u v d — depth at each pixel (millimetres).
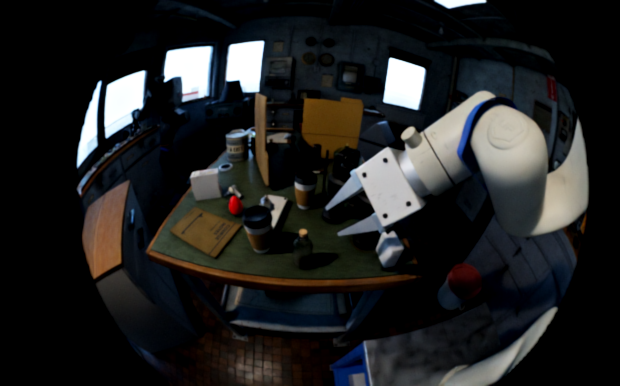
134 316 258
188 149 2299
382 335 917
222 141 2372
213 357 575
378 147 2156
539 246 557
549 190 94
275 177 731
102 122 512
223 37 1904
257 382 526
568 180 59
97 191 452
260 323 688
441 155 169
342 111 829
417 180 196
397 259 411
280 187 674
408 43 2251
